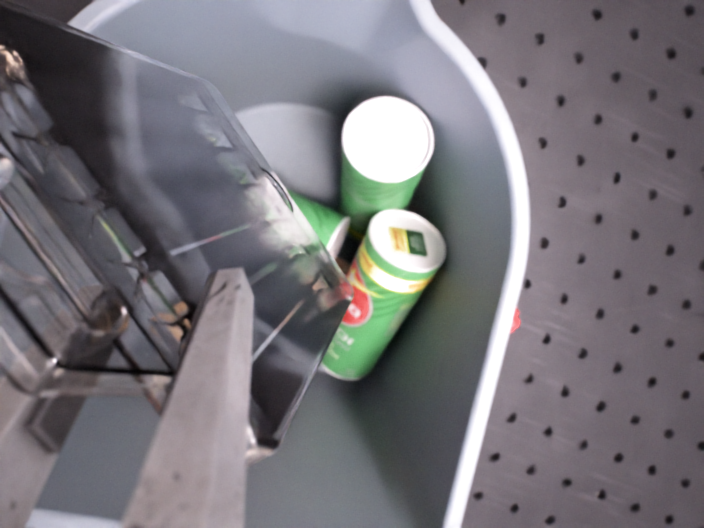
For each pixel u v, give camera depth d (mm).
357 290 414
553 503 603
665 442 612
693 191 585
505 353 578
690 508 625
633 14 556
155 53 317
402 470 384
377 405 488
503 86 548
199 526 55
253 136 519
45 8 490
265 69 414
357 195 395
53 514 278
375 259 383
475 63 279
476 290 331
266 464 366
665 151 576
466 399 311
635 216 580
